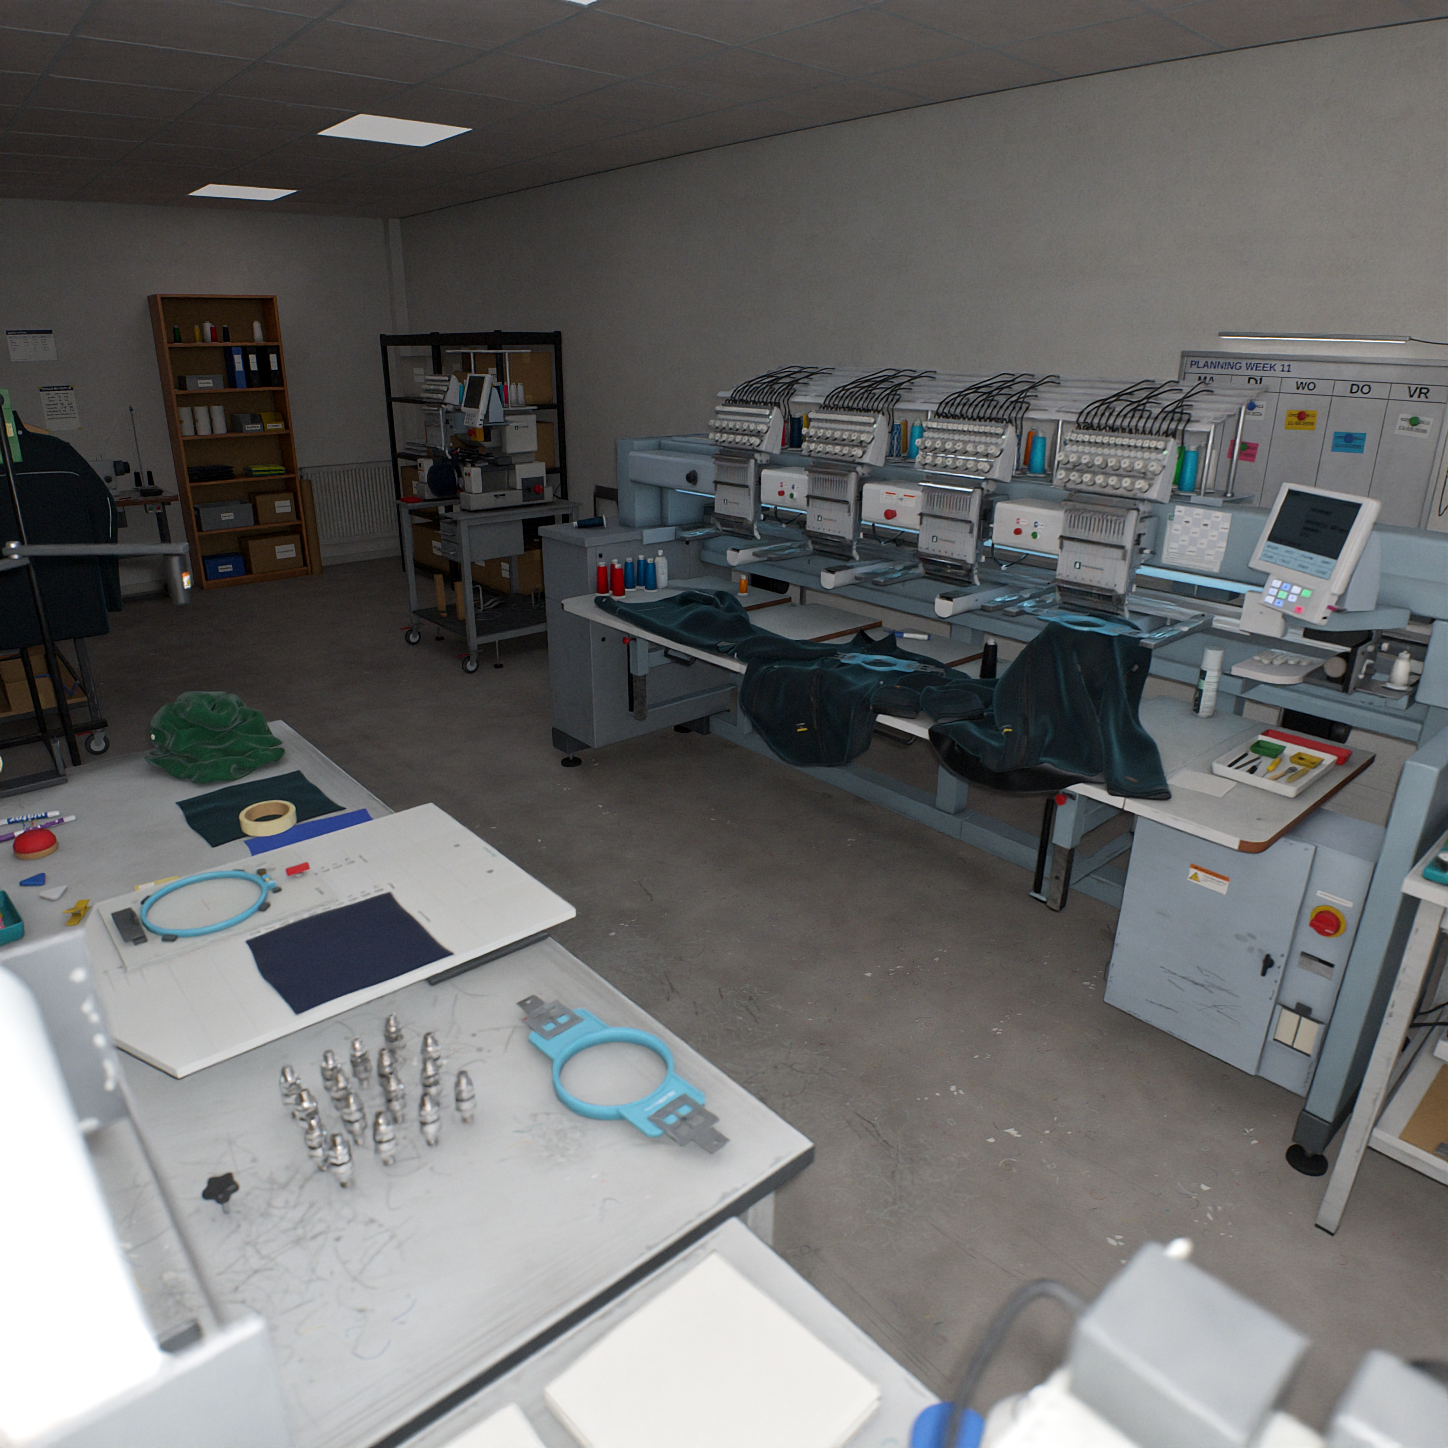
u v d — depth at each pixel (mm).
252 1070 1215
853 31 3071
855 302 4543
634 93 3877
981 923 3130
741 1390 800
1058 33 3019
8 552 1372
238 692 5144
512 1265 959
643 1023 1318
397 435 8248
